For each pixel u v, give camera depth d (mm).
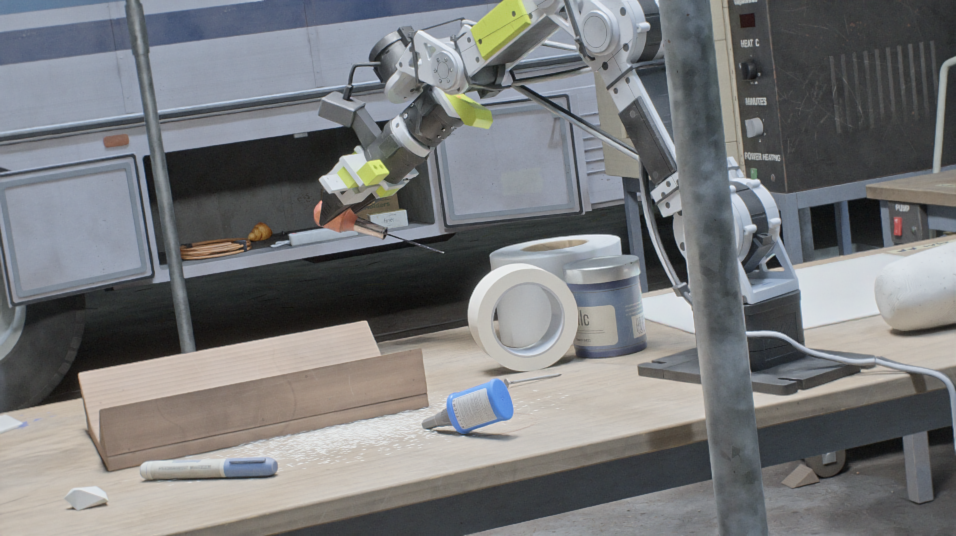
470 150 6228
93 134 5897
